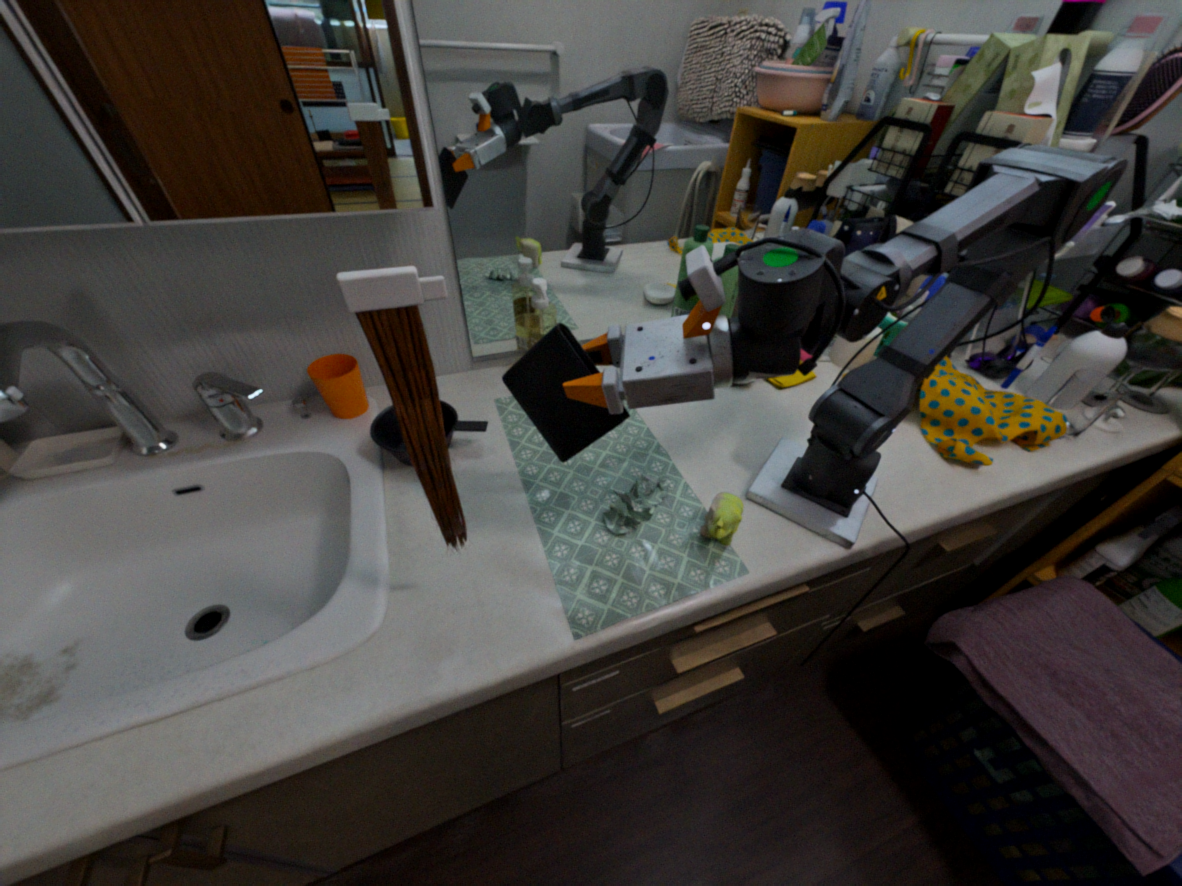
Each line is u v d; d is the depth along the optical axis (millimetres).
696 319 366
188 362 691
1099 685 783
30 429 677
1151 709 748
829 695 1199
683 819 999
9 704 552
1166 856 642
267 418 733
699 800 1025
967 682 928
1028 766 853
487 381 849
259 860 663
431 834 964
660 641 666
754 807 1020
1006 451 764
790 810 1019
